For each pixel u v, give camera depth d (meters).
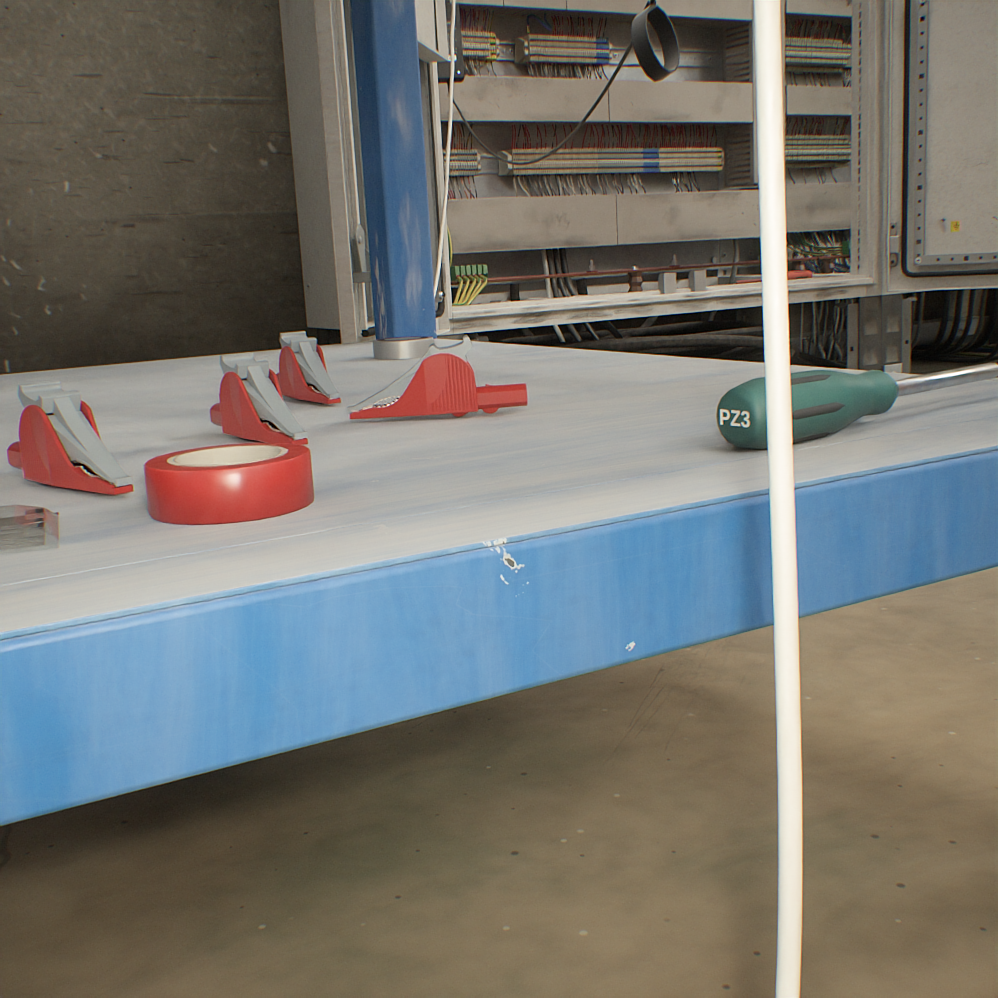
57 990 0.559
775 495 0.275
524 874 0.640
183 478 0.400
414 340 1.010
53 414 0.494
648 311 2.103
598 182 2.469
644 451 0.499
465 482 0.453
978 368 0.577
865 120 2.297
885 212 2.353
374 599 0.342
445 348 0.624
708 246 2.683
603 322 2.395
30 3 2.072
